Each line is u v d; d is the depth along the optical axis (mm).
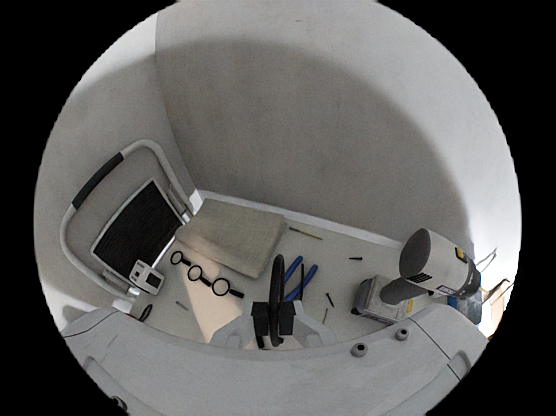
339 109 208
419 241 113
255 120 287
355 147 251
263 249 362
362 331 227
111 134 181
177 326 245
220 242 376
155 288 285
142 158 320
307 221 473
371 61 107
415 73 76
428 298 228
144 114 254
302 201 420
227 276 334
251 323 71
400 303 186
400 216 308
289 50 143
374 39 64
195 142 395
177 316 261
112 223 247
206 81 227
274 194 443
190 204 524
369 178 285
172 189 462
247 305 82
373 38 63
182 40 111
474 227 164
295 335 72
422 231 116
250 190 470
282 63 169
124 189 291
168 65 178
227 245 370
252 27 102
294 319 73
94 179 165
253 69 191
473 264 65
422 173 207
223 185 504
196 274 337
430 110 111
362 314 236
